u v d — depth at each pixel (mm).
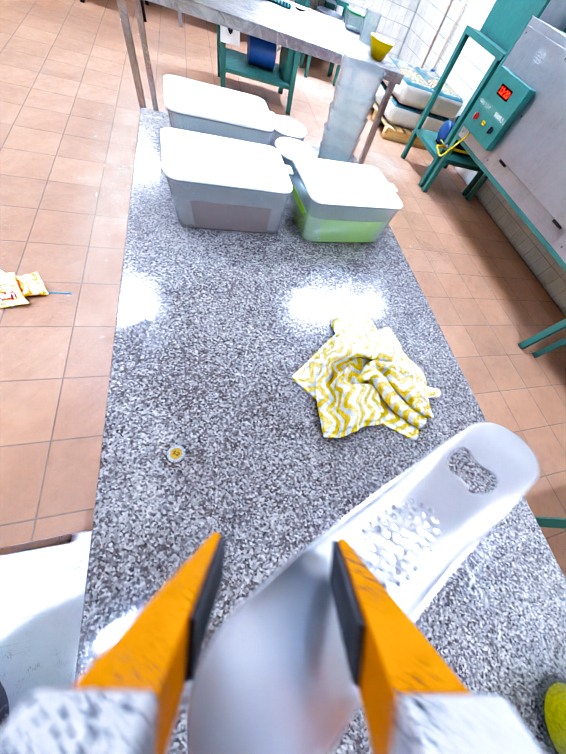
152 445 338
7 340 1203
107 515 296
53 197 1636
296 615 82
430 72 3473
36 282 1306
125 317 408
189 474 334
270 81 2744
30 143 1792
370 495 380
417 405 434
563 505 1567
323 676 73
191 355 407
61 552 387
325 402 410
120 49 2706
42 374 1177
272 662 70
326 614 87
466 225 2899
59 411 1129
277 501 346
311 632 80
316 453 388
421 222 2674
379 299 577
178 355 402
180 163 452
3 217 1484
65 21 2678
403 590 104
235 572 302
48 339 1250
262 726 61
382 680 53
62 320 1308
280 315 487
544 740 304
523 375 2007
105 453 322
